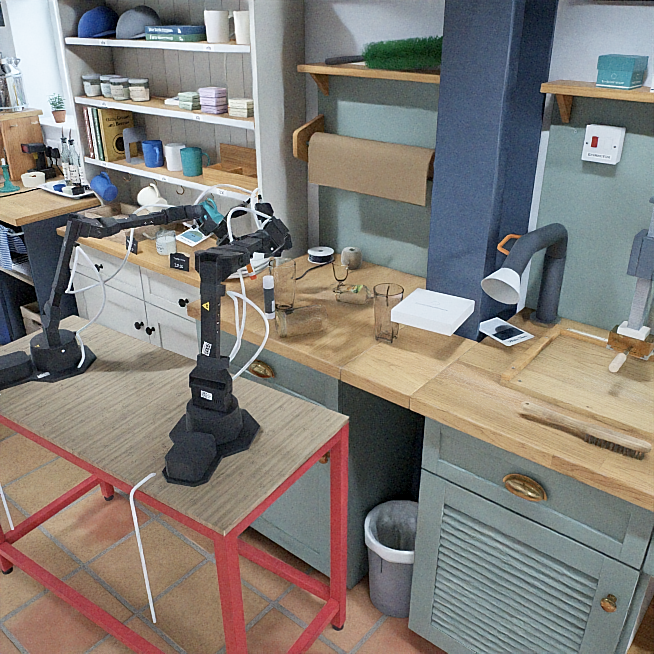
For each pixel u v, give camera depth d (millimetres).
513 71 1667
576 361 1614
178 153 2530
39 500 2504
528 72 1671
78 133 2773
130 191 3058
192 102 2316
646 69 1533
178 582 2153
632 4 1503
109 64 2790
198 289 2361
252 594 2107
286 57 2087
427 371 1610
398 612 2008
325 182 2093
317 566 2070
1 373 1760
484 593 1637
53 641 1947
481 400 1493
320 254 2259
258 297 2011
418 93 1916
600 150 1606
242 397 1728
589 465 1283
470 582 1650
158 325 2630
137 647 1779
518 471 1434
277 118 2135
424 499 1646
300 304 1964
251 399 1719
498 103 1500
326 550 2006
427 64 1785
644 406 1434
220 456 1492
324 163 2068
